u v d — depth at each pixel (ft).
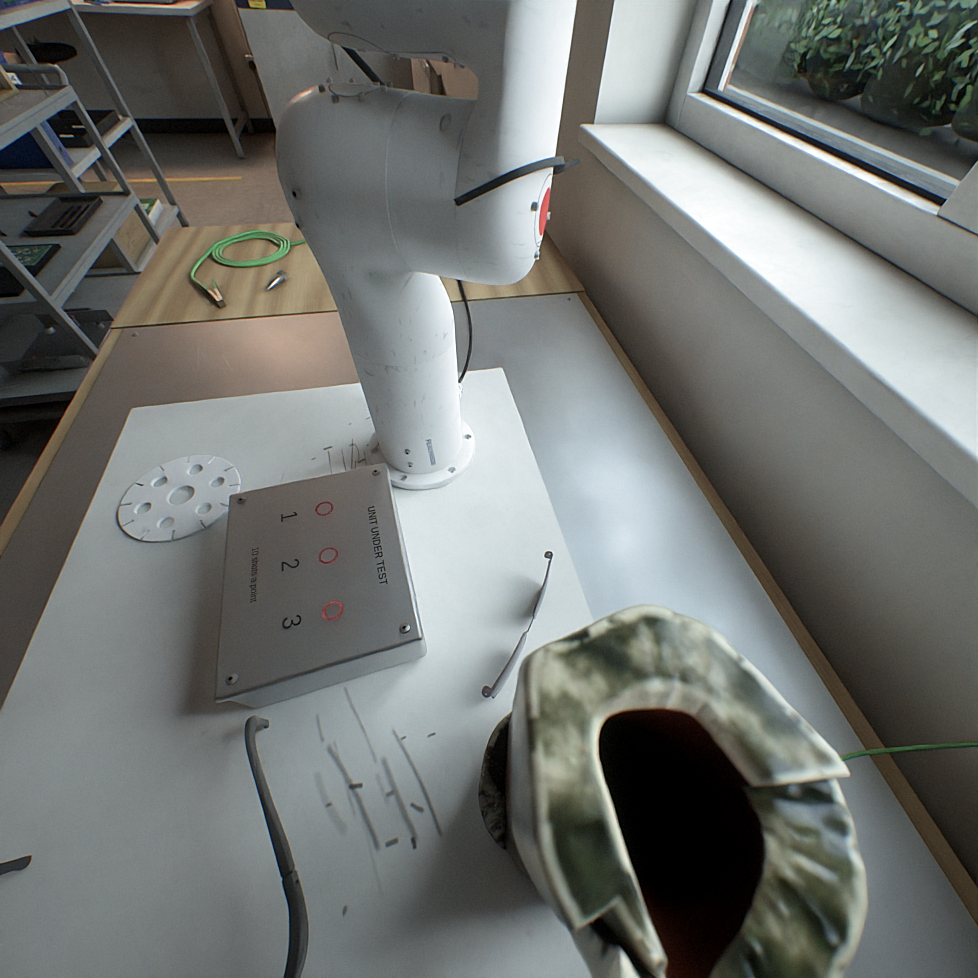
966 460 0.926
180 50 10.743
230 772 0.979
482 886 0.882
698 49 2.170
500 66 0.627
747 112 2.052
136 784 0.958
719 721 0.406
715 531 1.451
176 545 1.324
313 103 0.756
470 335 2.061
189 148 11.221
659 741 0.546
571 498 1.509
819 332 1.211
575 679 0.421
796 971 0.323
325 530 1.165
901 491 1.154
